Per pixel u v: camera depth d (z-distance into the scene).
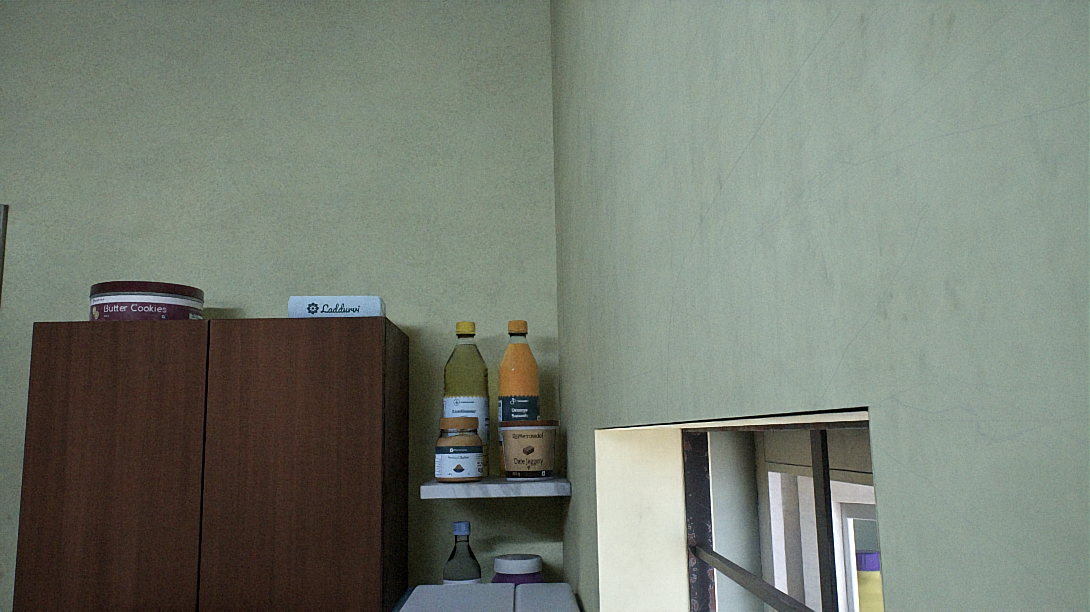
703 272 0.342
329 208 1.647
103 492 1.265
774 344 0.249
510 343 1.616
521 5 1.723
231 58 1.688
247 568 1.254
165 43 1.689
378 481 1.279
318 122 1.673
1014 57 0.127
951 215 0.146
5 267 1.611
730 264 0.299
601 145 0.741
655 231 0.459
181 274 1.619
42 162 1.644
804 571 0.776
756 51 0.262
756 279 0.266
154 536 1.257
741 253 0.284
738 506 0.845
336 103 1.680
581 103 0.957
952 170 0.146
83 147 1.651
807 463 0.697
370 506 1.273
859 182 0.185
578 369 1.073
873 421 0.180
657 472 0.848
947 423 0.149
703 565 0.831
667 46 0.415
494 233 1.649
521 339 1.618
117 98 1.669
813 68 0.213
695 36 0.350
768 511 0.809
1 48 1.678
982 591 0.138
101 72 1.676
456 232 1.647
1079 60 0.113
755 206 0.266
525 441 1.304
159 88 1.674
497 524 1.564
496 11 1.720
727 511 0.844
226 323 1.309
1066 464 0.117
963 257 0.143
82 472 1.268
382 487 1.286
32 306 1.601
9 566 1.528
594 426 0.855
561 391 1.518
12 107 1.660
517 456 1.306
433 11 1.716
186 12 1.700
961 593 0.145
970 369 0.141
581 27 0.940
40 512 1.258
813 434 0.523
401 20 1.711
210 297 1.613
